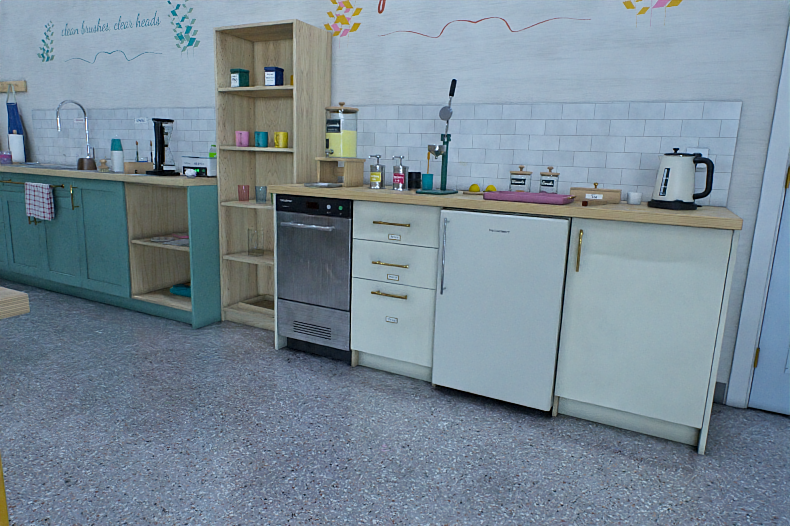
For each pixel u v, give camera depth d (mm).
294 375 2561
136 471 1755
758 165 2224
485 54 2674
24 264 3922
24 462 1782
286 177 3345
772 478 1848
